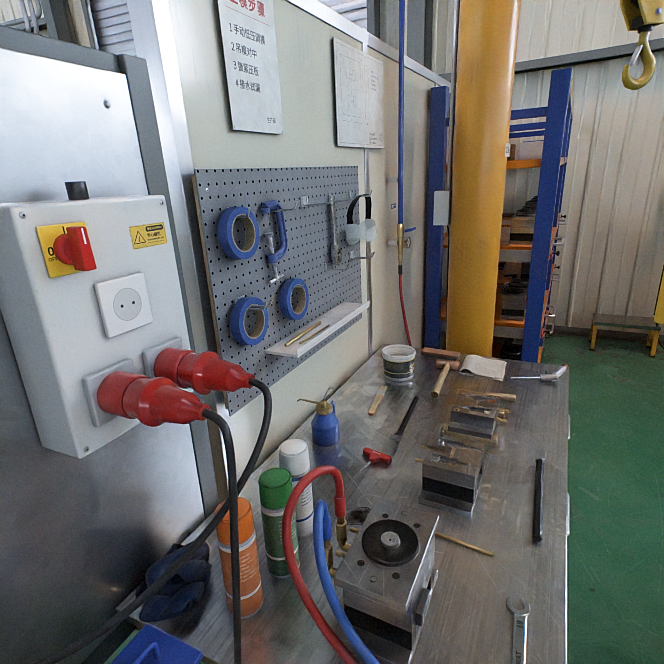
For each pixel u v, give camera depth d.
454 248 2.046
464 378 1.702
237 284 1.042
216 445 1.119
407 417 1.425
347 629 0.702
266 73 1.106
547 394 1.557
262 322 1.090
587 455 2.540
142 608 0.855
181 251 0.968
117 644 0.895
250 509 0.786
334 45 1.385
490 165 1.870
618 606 1.698
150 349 0.753
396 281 2.190
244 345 1.090
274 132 1.158
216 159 0.997
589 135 3.812
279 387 1.329
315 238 1.347
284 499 0.848
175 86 0.873
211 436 1.116
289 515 0.753
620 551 1.926
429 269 2.576
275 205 1.106
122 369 0.703
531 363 1.802
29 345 0.633
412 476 1.176
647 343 3.906
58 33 5.674
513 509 1.051
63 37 5.729
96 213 0.652
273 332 1.197
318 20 1.315
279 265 1.190
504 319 2.629
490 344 2.165
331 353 1.622
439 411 1.481
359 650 0.701
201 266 0.982
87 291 0.652
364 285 1.833
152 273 0.750
